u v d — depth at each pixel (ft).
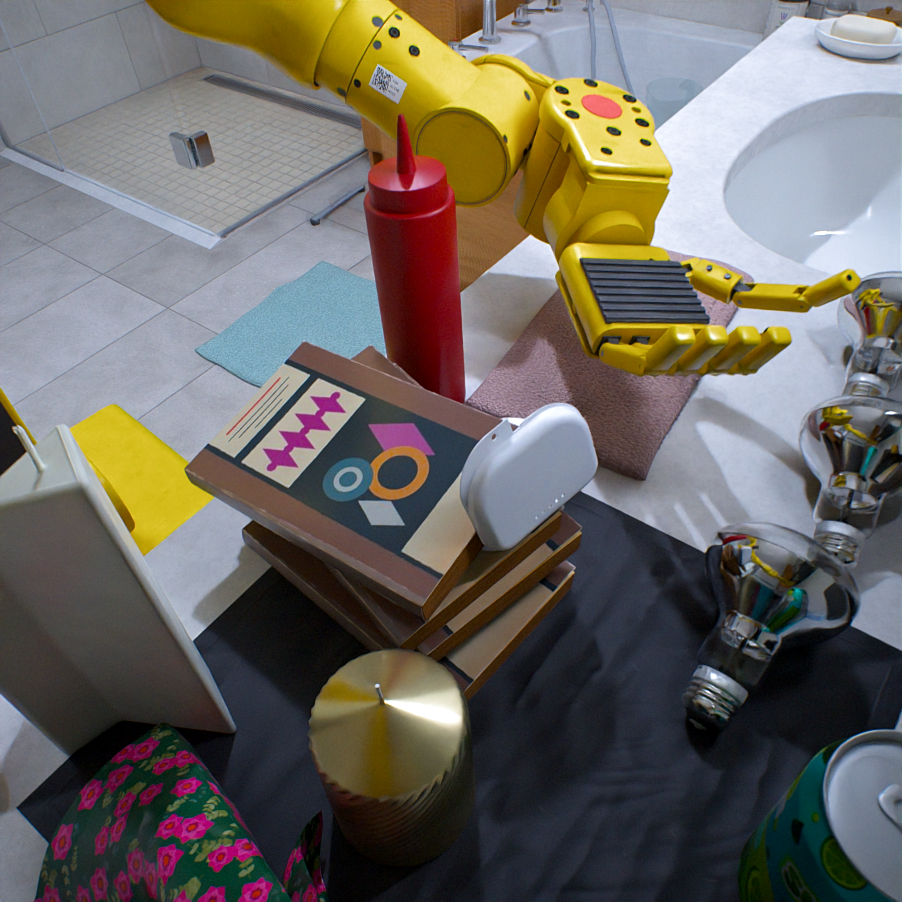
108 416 4.171
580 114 1.686
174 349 6.547
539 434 1.136
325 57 1.747
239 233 7.820
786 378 1.859
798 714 1.282
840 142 3.132
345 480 1.306
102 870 1.048
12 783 1.256
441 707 1.016
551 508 1.222
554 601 1.425
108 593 0.984
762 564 1.220
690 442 1.725
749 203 3.030
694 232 2.326
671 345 1.280
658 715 1.290
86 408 6.071
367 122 8.145
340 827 1.169
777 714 1.284
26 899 1.137
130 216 8.145
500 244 6.156
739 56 6.276
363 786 0.960
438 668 1.069
